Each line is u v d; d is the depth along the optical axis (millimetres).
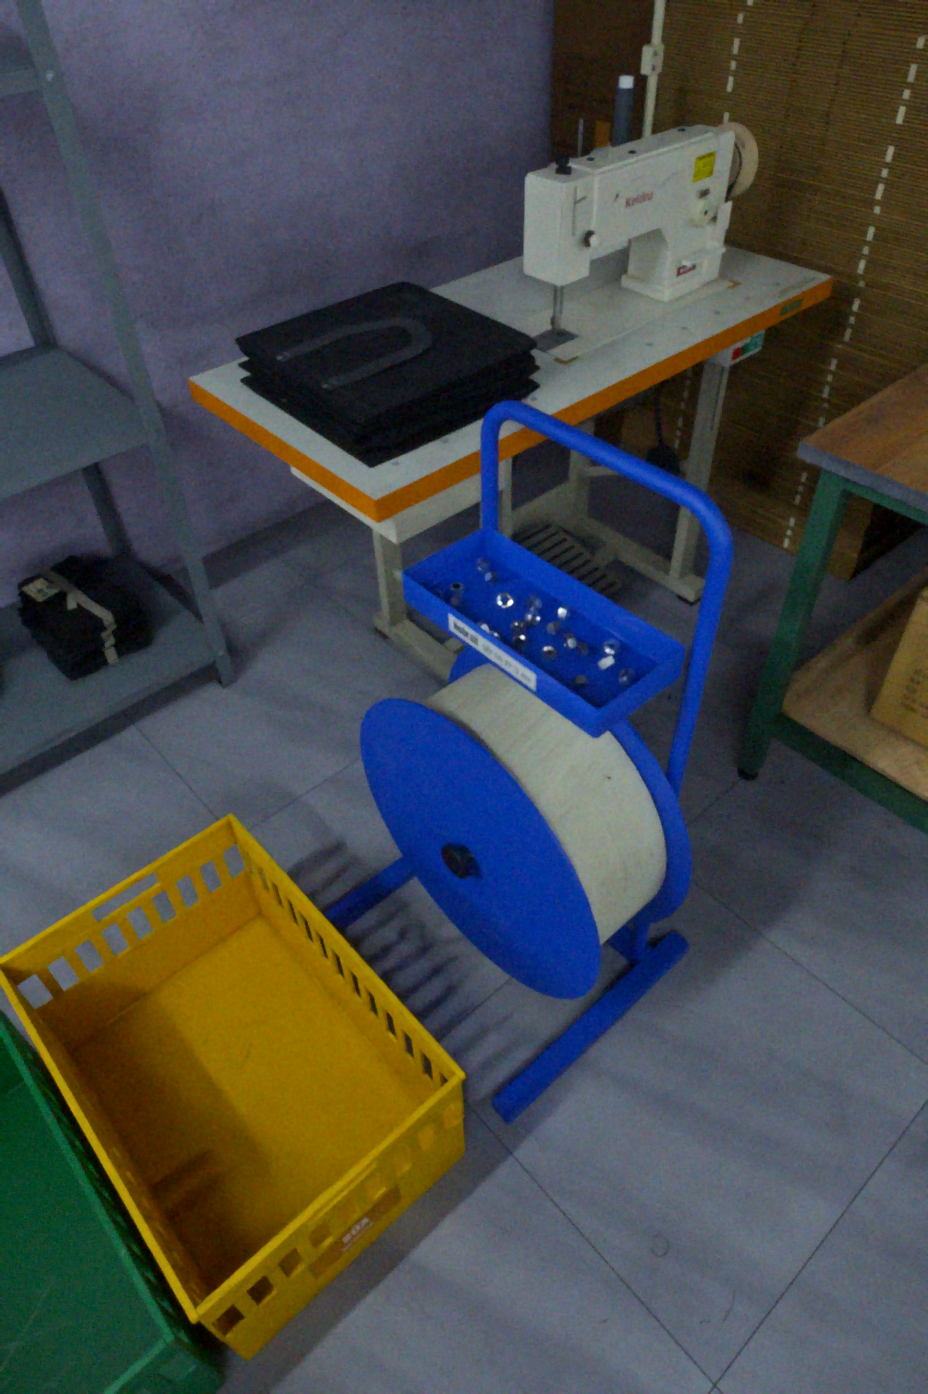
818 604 2302
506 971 1512
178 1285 1026
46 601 1978
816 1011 1543
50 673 2023
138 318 2053
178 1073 1494
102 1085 1483
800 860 1759
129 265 1979
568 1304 1255
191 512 2418
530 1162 1386
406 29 2119
